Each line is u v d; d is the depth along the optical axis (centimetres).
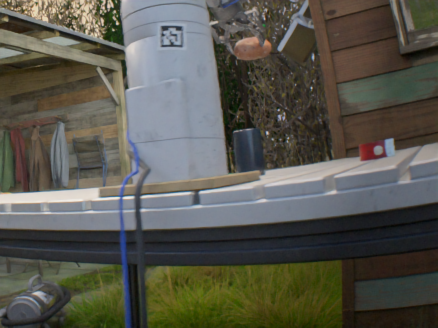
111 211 44.9
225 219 37.3
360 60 178.9
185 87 46.0
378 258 159.6
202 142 44.9
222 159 45.8
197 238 39.6
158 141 45.8
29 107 616.7
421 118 158.4
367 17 179.0
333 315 179.1
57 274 423.2
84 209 47.0
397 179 28.7
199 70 46.8
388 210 28.8
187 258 39.9
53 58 575.7
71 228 47.6
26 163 606.3
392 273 153.9
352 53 181.7
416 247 27.4
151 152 46.1
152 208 42.1
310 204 32.8
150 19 48.5
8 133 625.1
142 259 38.6
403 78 165.8
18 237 53.7
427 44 156.8
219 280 318.0
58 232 49.9
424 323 139.7
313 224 33.2
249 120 543.5
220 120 47.2
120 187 46.0
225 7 115.2
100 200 45.8
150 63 47.7
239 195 36.8
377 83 173.0
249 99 494.5
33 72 621.7
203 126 45.4
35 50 444.3
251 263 35.9
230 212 37.1
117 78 538.8
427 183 27.1
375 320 153.8
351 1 184.1
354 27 182.2
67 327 249.8
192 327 205.0
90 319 246.7
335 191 31.8
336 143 179.4
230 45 124.2
